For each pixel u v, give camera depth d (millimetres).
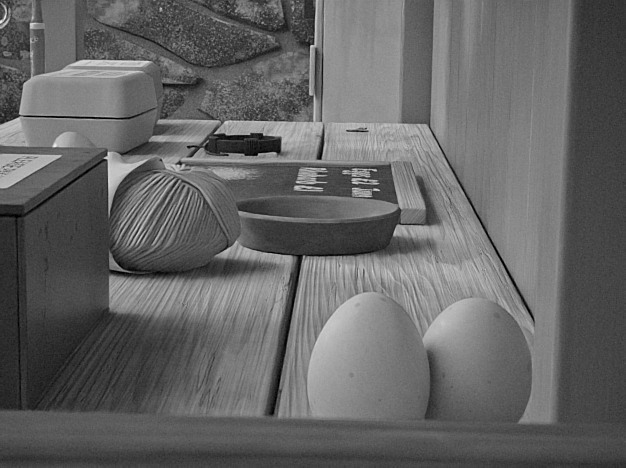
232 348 707
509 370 544
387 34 2594
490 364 541
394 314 536
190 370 666
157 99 1724
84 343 711
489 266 922
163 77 4823
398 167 1310
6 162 697
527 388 554
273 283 861
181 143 1602
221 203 884
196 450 176
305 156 1498
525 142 854
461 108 1349
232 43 4801
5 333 582
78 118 1515
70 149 758
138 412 600
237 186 1206
